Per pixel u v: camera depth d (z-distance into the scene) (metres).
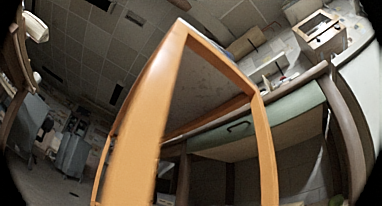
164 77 0.160
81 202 0.733
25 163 0.480
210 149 0.658
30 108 0.655
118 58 2.227
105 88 2.977
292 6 0.872
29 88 0.384
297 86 0.379
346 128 0.178
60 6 1.145
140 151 0.100
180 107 0.578
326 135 0.470
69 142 1.598
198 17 1.388
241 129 0.518
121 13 1.523
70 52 2.047
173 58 0.191
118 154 0.086
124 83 2.731
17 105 0.300
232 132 0.549
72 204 0.561
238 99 0.467
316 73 0.315
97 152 3.462
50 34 1.561
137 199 0.076
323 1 0.624
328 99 0.265
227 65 0.342
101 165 0.793
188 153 0.726
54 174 1.034
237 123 0.509
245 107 0.533
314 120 0.379
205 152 0.709
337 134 0.433
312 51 0.620
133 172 0.086
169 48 0.197
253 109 0.388
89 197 1.037
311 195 0.390
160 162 1.979
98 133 3.993
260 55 1.364
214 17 1.368
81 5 1.280
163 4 1.450
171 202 0.729
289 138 0.519
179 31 0.250
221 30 1.491
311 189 0.416
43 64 2.238
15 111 0.279
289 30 1.101
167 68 0.171
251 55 1.497
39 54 1.946
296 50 0.957
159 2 1.425
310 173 0.484
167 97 0.148
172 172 1.607
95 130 3.957
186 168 0.686
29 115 0.633
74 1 1.178
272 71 1.079
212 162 1.207
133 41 1.932
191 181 1.269
